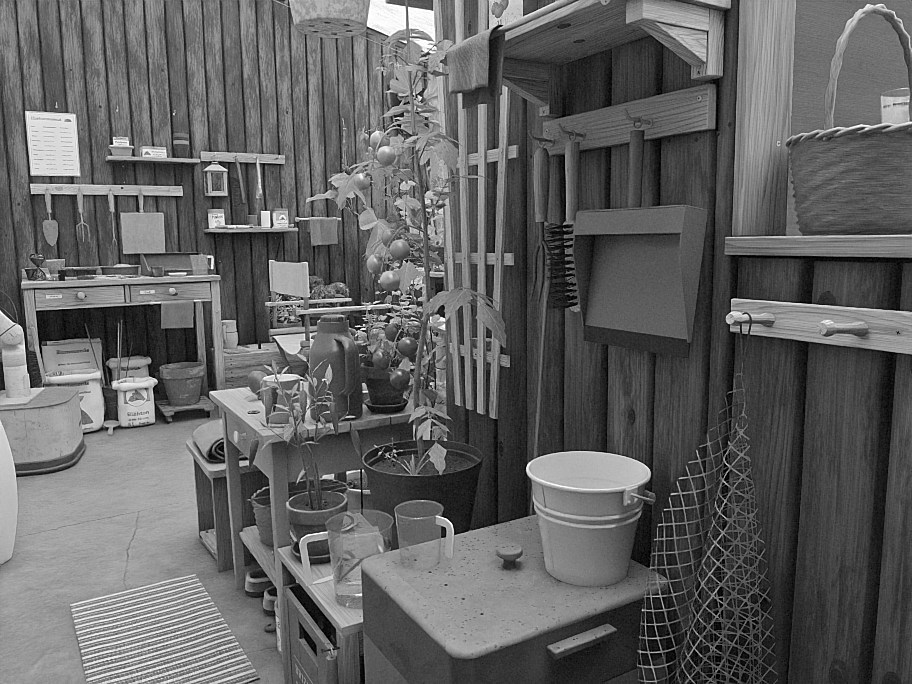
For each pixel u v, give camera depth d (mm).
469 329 1497
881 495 841
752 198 961
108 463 3234
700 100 972
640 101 1068
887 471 834
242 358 4215
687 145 1024
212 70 4338
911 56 910
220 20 4346
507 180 1411
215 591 2031
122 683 1597
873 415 830
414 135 1337
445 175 1527
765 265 930
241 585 2039
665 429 1107
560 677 979
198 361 4429
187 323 3843
